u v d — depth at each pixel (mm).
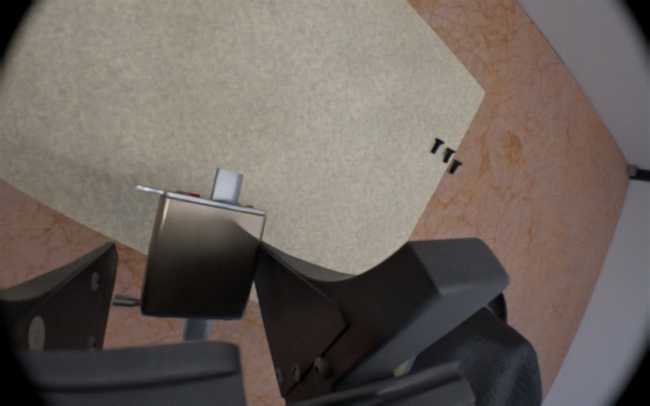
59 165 197
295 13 250
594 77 414
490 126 371
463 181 364
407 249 52
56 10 179
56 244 205
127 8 199
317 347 83
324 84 270
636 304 500
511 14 362
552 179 447
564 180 463
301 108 265
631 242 551
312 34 259
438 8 314
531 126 406
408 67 304
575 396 525
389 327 56
